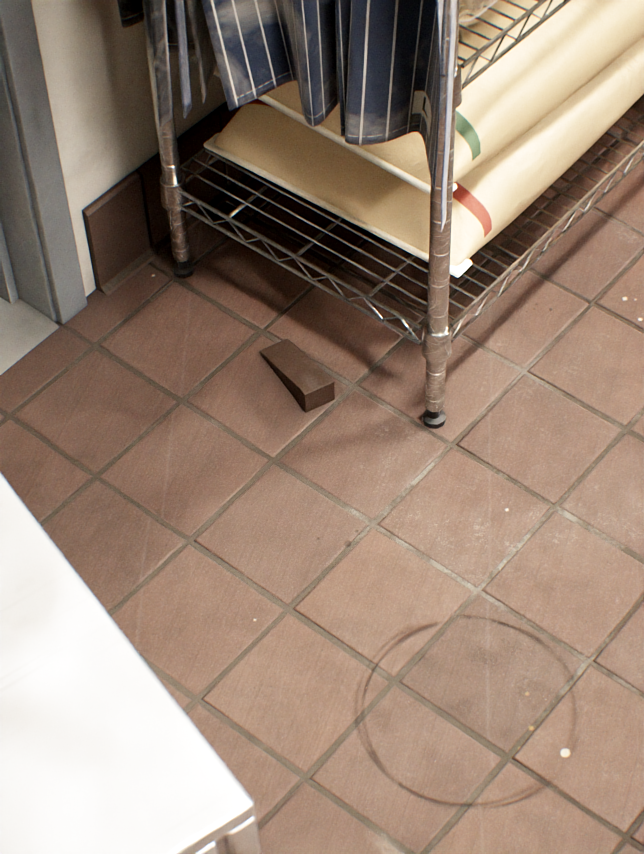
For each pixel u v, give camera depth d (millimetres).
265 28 1750
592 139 2157
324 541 2030
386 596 1977
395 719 1872
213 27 1710
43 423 2160
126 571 2008
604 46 2033
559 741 1847
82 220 2210
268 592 1987
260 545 2028
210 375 2207
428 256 2017
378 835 1781
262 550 2024
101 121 2137
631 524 2036
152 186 2278
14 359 2230
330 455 2115
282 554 2019
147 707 852
